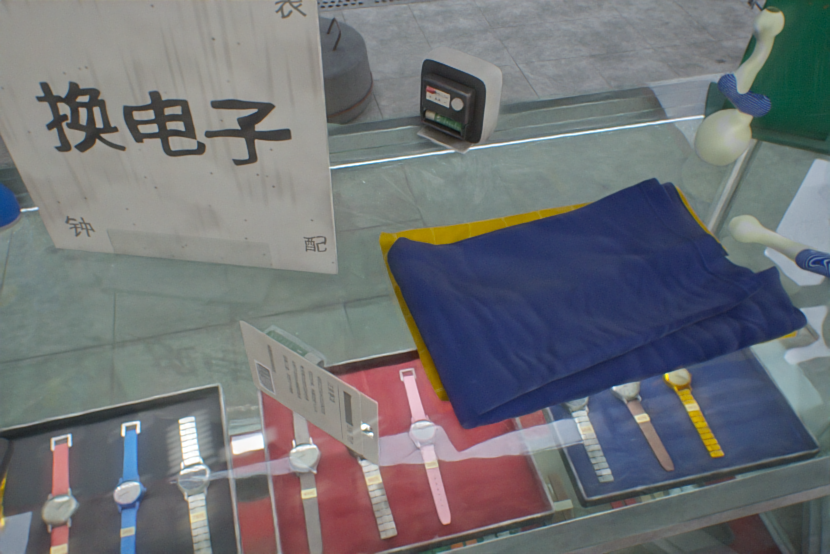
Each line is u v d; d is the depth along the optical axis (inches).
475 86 29.33
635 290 24.63
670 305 24.21
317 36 18.79
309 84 19.88
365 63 96.43
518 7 122.75
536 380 21.35
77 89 20.84
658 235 26.56
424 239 26.32
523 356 21.83
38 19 19.28
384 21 118.16
